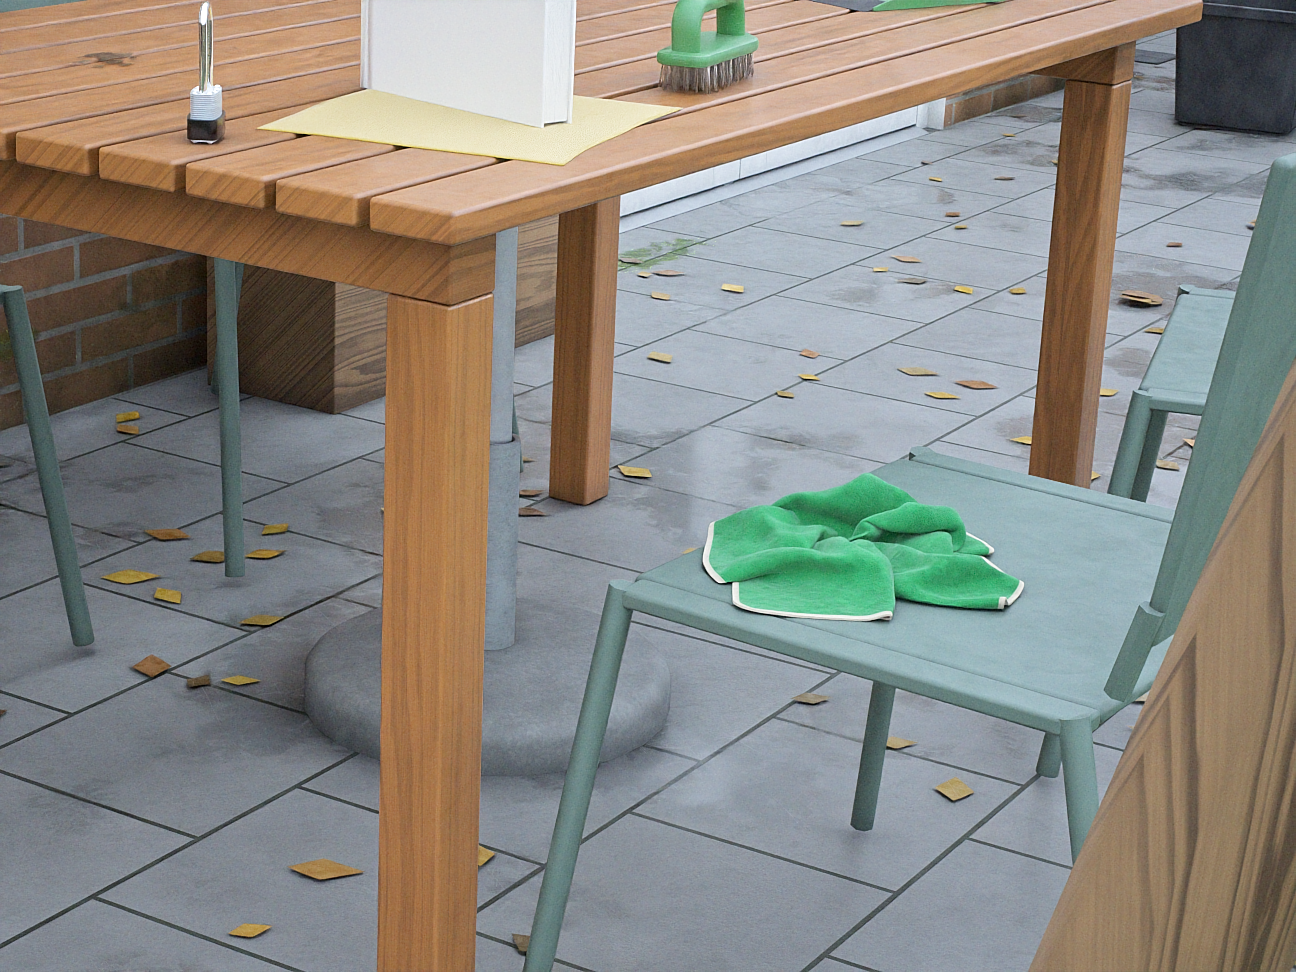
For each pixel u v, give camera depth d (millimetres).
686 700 2970
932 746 2880
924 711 2970
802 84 2439
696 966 2395
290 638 3093
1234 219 5484
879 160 5904
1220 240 5292
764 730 2901
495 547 2862
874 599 2071
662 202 5310
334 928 2432
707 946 2431
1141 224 5400
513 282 2790
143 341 3991
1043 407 3195
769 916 2492
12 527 3408
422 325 2005
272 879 2519
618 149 2117
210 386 4037
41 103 2193
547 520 3524
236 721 2862
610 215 3487
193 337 4089
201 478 3625
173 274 4019
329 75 2375
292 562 3331
